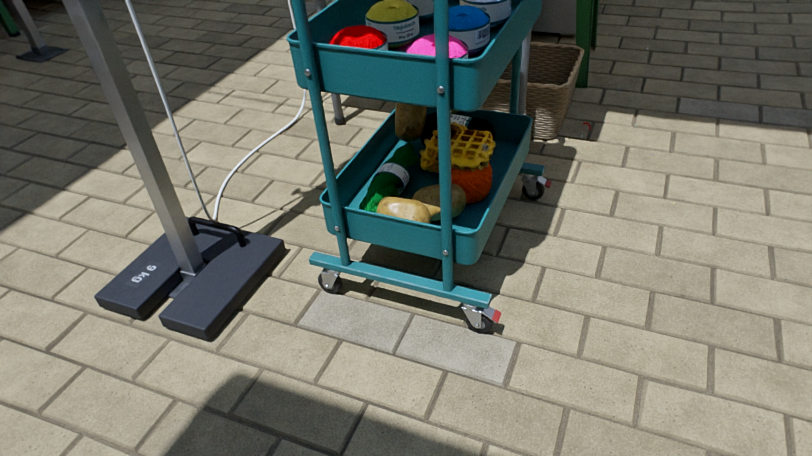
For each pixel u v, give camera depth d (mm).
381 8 925
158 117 1733
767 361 947
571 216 1259
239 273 1127
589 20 1602
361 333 1042
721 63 1776
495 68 811
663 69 1770
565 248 1182
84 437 917
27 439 922
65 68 2053
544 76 1628
